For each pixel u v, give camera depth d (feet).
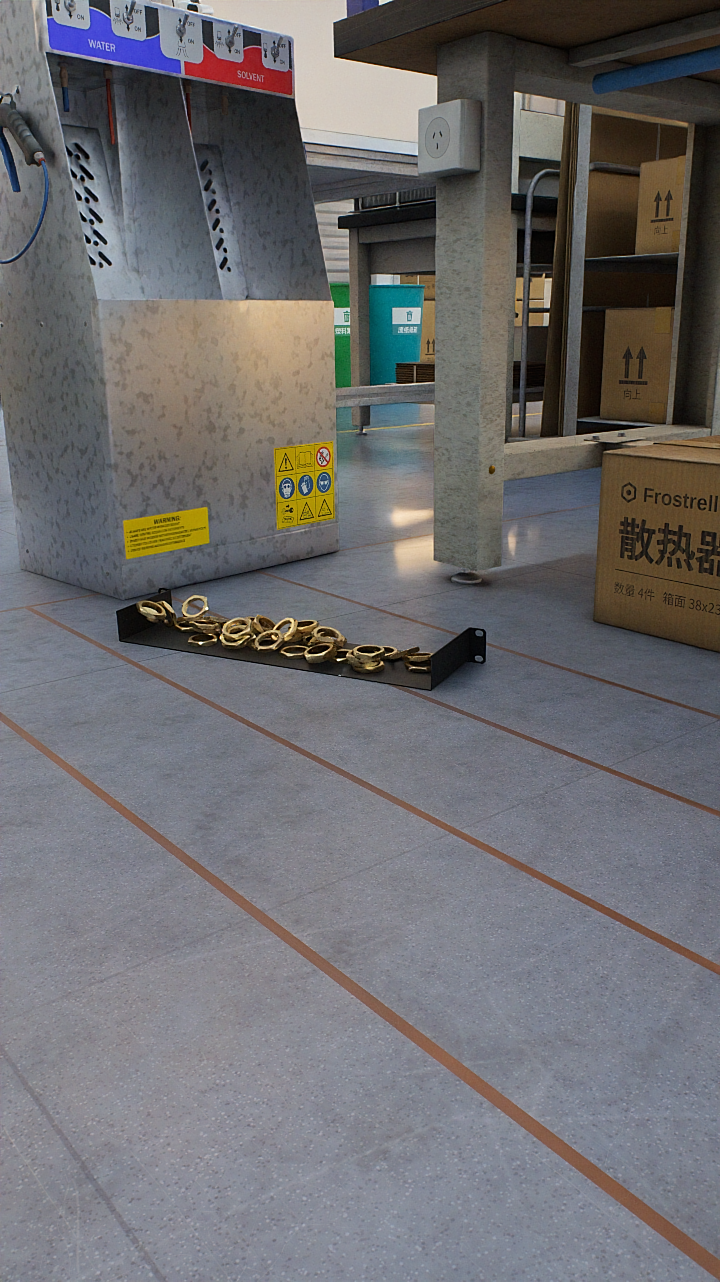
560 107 29.500
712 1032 1.930
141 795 2.930
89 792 2.953
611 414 9.460
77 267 4.653
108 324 4.652
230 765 3.122
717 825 2.716
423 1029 1.947
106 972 2.131
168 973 2.125
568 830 2.699
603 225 9.644
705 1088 1.790
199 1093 1.792
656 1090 1.786
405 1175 1.615
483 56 4.456
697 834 2.670
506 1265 1.459
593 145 9.328
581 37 4.548
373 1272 1.451
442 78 4.663
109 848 2.635
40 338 5.007
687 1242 1.492
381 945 2.211
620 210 9.746
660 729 3.356
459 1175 1.614
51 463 5.199
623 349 9.221
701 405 6.335
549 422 10.311
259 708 3.582
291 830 2.717
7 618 4.724
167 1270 1.458
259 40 5.237
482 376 4.845
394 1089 1.796
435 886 2.440
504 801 2.867
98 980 2.105
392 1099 1.773
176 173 5.154
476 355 4.832
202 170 6.023
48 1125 1.725
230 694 3.720
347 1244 1.495
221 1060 1.872
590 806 2.831
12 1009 2.019
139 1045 1.914
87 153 5.354
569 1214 1.541
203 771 3.082
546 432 10.324
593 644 4.242
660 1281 1.432
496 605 4.841
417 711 3.536
